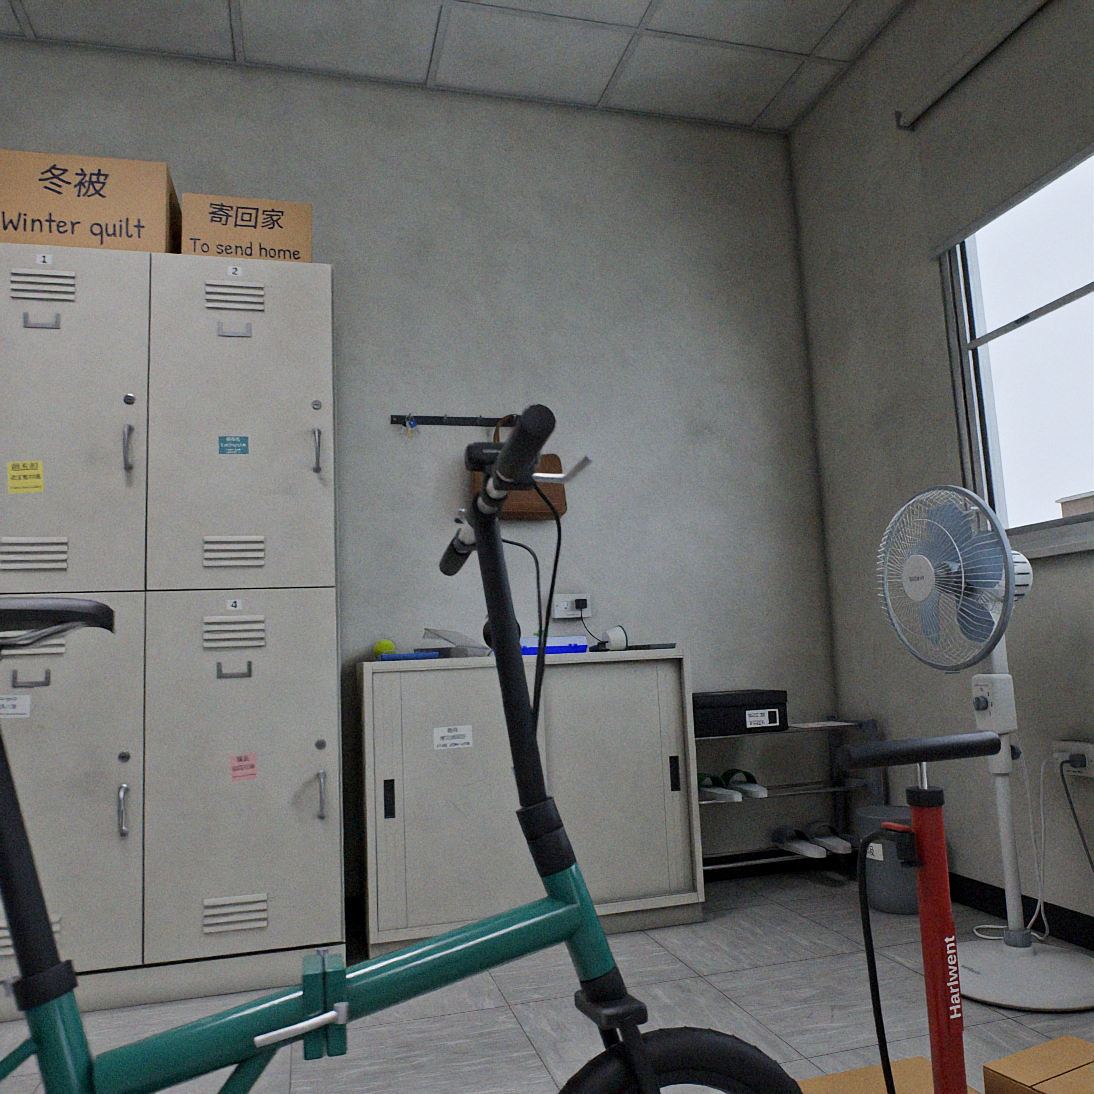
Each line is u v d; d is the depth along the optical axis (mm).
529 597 2794
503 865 2274
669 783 2440
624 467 2940
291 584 2175
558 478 878
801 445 3130
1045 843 2169
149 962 1982
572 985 1988
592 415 2934
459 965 856
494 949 868
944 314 2504
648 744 2439
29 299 2102
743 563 3008
